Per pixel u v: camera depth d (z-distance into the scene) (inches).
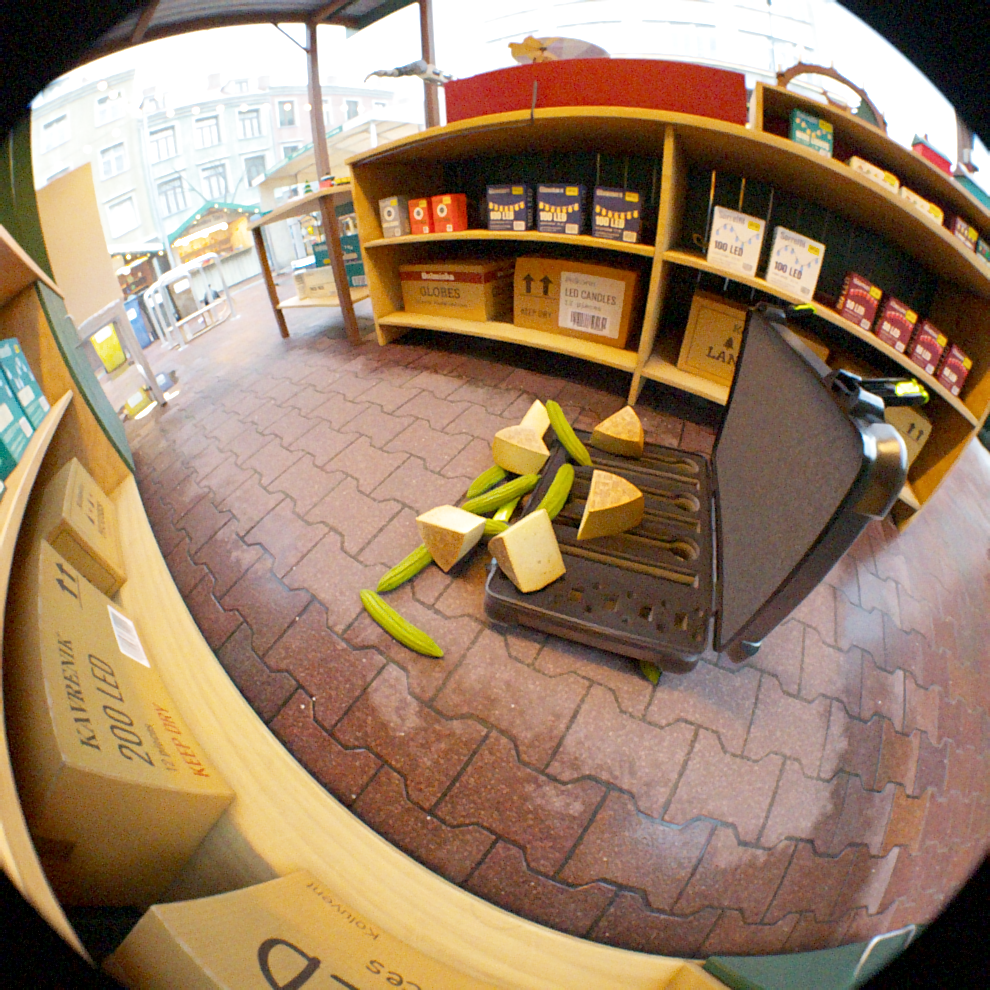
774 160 13.45
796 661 17.25
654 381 43.63
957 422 12.70
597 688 18.56
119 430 32.92
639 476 25.75
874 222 12.37
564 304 38.76
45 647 4.88
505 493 26.36
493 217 32.79
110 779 4.00
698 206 30.84
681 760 14.71
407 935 6.27
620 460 27.39
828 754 11.81
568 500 26.89
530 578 18.87
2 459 5.36
